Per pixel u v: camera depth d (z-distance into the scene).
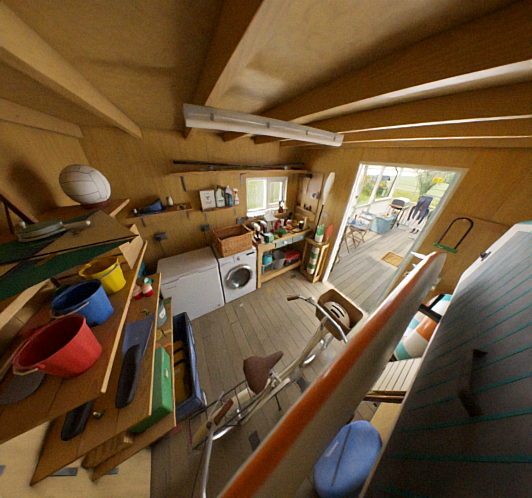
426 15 0.249
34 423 0.316
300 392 1.395
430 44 0.296
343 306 1.226
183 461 1.010
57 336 0.414
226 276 2.029
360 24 0.287
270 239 1.985
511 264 0.514
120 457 0.643
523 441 0.175
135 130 1.115
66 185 0.656
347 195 1.919
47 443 0.469
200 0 0.251
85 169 0.698
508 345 0.303
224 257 1.870
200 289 1.828
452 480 0.212
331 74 0.480
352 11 0.261
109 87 0.556
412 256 1.435
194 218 1.978
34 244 0.423
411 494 0.245
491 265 0.660
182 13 0.276
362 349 0.252
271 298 2.404
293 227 2.640
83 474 0.554
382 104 0.678
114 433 0.515
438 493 0.213
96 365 0.437
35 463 0.424
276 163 2.263
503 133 0.617
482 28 0.234
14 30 0.231
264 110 0.887
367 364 0.268
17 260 0.337
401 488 0.269
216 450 1.068
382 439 0.861
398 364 1.023
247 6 0.202
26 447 0.416
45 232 0.458
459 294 0.764
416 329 1.021
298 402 0.207
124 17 0.274
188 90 0.622
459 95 0.493
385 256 3.544
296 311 2.202
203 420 1.209
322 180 2.194
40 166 0.736
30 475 0.402
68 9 0.244
